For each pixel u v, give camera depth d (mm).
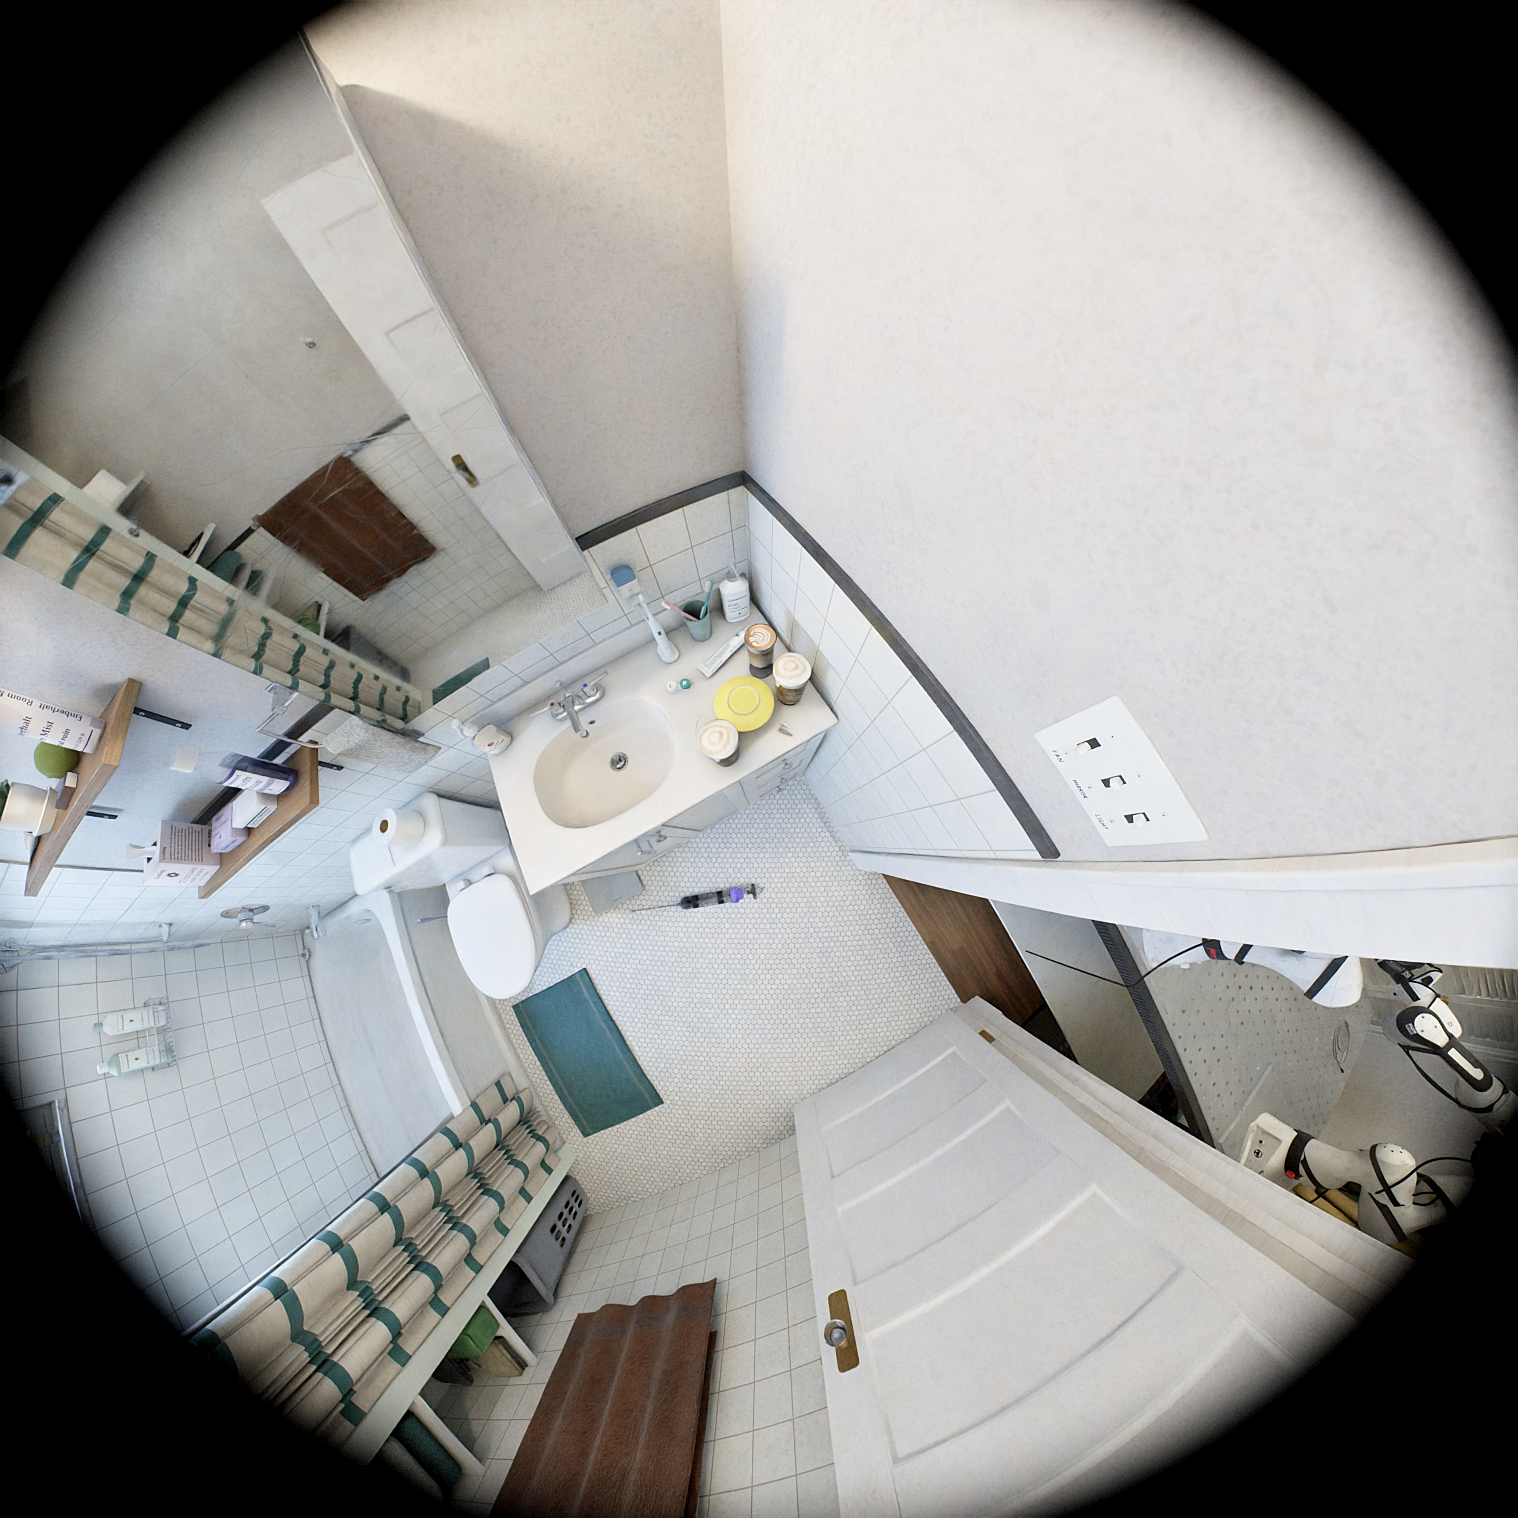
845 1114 982
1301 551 90
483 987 937
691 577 811
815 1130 962
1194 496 127
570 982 1315
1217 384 87
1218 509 119
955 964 1346
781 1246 624
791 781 1640
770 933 1416
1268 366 63
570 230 202
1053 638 273
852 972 1353
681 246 261
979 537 290
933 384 233
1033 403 179
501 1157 770
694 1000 1318
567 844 743
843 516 454
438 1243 413
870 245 180
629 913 1441
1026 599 280
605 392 386
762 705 791
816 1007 1306
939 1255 398
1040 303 131
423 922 1067
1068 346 137
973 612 347
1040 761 354
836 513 463
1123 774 255
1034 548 247
